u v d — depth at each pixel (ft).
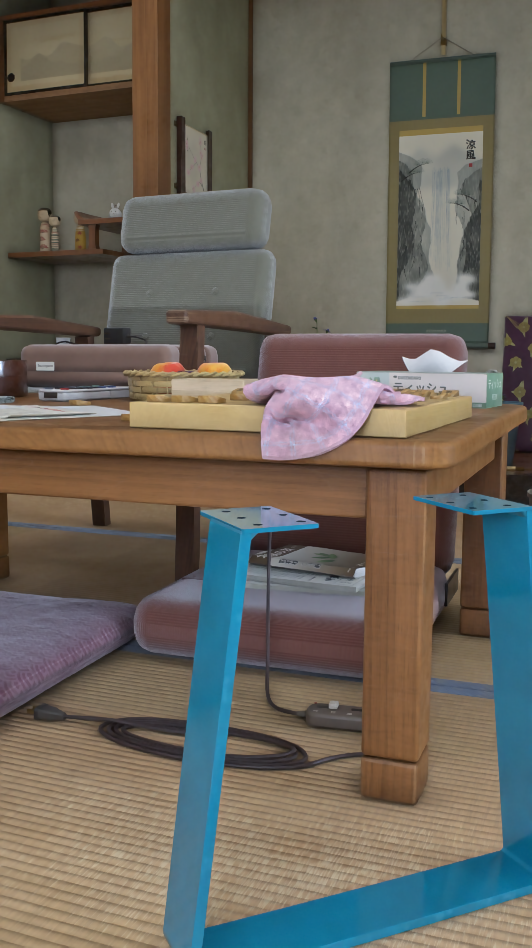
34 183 15.136
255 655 5.258
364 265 14.637
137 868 3.243
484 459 5.346
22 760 4.104
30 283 15.192
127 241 9.176
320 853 3.351
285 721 4.571
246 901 3.049
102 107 14.485
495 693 3.196
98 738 4.351
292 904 3.033
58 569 7.745
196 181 13.221
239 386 5.340
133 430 3.848
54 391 5.999
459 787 3.869
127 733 4.372
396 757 3.700
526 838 3.170
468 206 13.863
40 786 3.857
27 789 3.828
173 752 4.168
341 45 14.354
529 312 13.835
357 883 3.157
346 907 2.959
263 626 5.225
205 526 9.705
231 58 14.237
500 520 3.007
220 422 3.809
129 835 3.469
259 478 3.822
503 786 3.245
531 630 2.957
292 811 3.663
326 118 14.575
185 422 3.871
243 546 2.497
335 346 7.031
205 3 13.287
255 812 3.654
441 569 6.619
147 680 5.134
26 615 5.553
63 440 3.943
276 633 5.194
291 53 14.649
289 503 3.788
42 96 13.897
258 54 14.841
